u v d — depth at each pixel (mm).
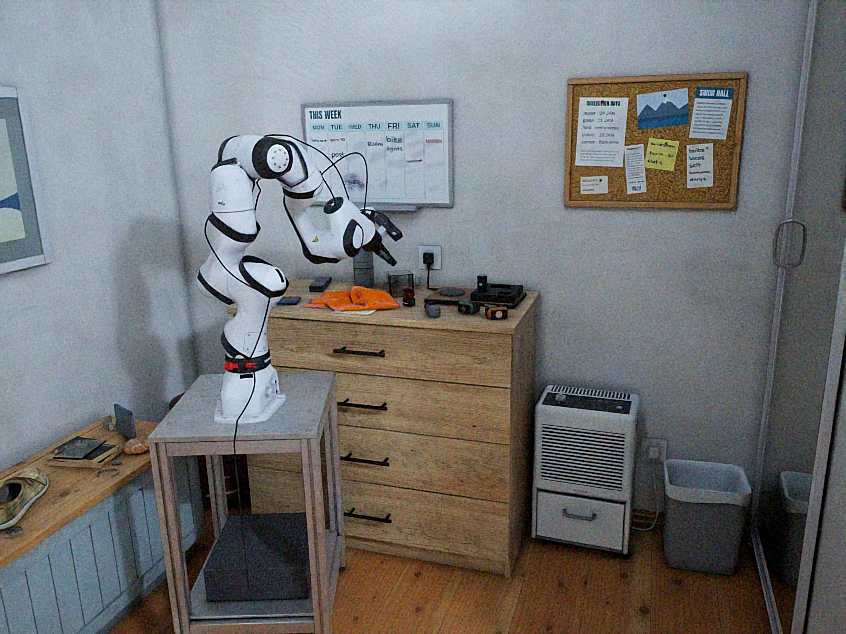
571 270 2357
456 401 2107
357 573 2274
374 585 2213
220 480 2185
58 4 2168
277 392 1895
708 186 2147
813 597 1641
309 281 2616
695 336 2286
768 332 2213
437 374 2103
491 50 2253
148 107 2578
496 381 2050
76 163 2274
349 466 2289
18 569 1688
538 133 2275
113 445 2133
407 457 2211
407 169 2431
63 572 1828
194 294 2862
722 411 2322
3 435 2076
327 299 2291
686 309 2273
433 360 2096
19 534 1721
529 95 2253
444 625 2030
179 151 2710
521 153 2308
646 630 1992
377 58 2375
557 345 2439
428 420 2154
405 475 2231
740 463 2348
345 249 2033
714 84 2072
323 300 2285
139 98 2531
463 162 2376
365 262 2460
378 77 2391
